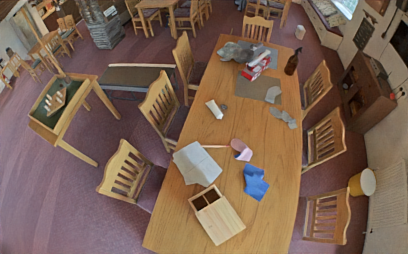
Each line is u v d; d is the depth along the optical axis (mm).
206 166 947
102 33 2559
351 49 2174
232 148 1000
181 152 996
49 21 3901
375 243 814
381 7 1012
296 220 972
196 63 1818
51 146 1833
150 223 787
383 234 766
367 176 1181
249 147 998
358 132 1757
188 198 860
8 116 2244
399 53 908
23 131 1989
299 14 3644
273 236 722
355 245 1022
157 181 1178
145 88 1791
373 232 903
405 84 911
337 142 930
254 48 1458
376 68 1274
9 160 1663
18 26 2535
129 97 2197
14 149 1788
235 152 987
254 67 1169
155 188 1150
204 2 2858
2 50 2499
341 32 2482
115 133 1917
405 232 461
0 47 2354
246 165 942
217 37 2849
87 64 2725
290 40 2844
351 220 1205
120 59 2674
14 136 1938
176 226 781
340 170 1543
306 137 1317
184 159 971
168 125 1470
